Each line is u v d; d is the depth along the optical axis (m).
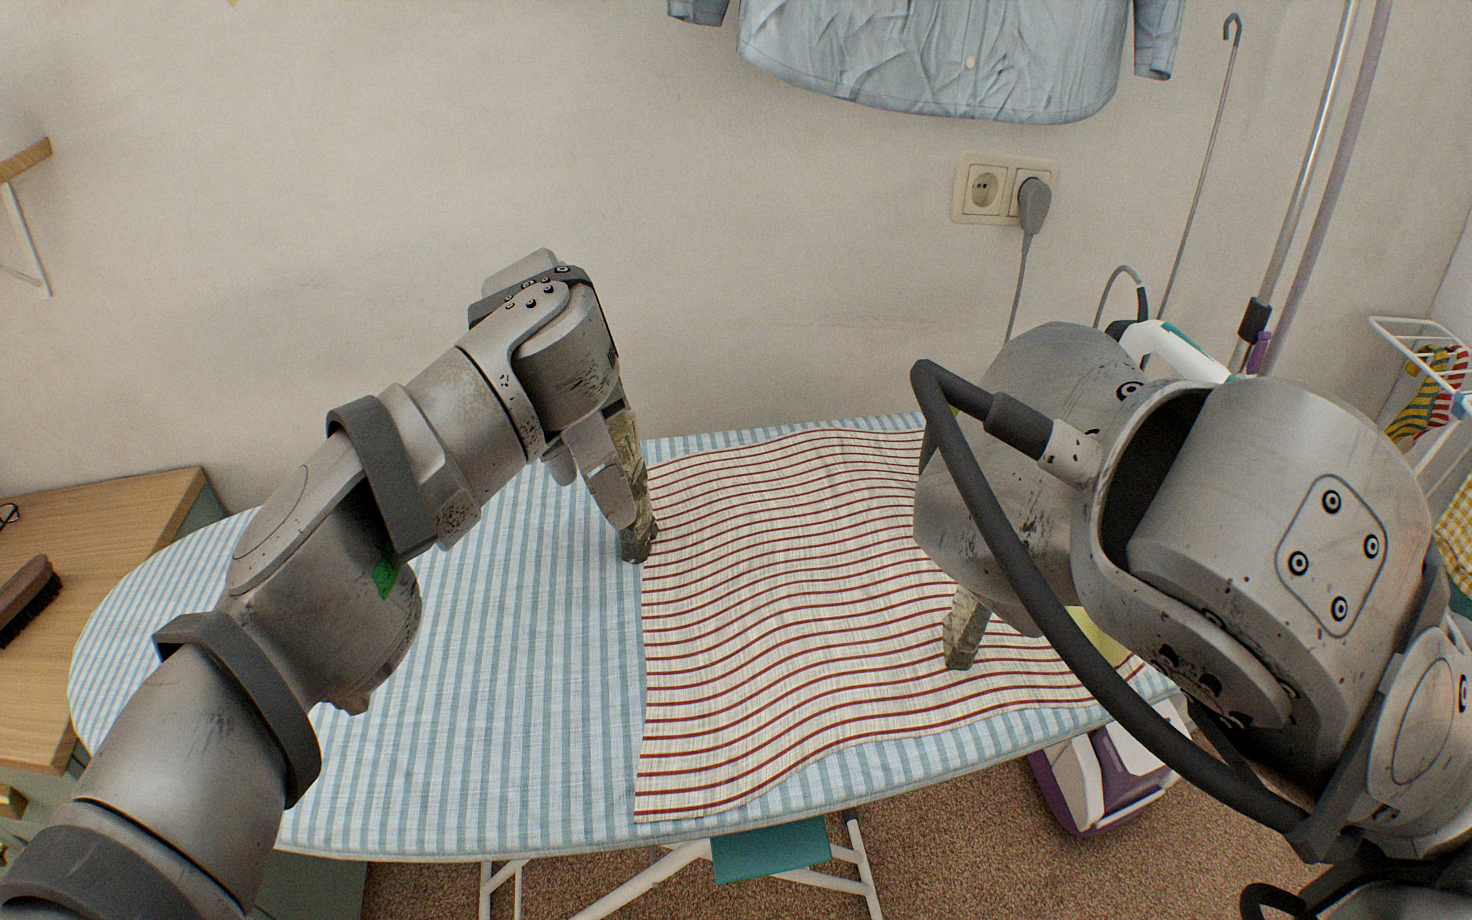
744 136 0.605
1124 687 0.095
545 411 0.260
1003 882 1.059
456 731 0.378
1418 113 0.687
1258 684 0.081
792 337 0.755
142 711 0.120
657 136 0.588
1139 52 0.541
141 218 0.475
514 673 0.416
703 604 0.468
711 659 0.432
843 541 0.519
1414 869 0.099
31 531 0.528
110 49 0.370
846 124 0.616
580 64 0.531
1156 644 0.104
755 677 0.422
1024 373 0.181
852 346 0.779
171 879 0.100
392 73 0.490
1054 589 0.150
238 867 0.122
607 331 0.279
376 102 0.501
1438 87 0.657
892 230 0.697
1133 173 0.700
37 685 0.380
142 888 0.090
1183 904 0.970
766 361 0.768
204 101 0.440
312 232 0.552
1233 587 0.081
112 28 0.361
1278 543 0.077
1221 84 0.637
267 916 0.625
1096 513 0.120
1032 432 0.126
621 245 0.647
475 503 0.234
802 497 0.557
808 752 0.381
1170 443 0.134
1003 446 0.170
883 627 0.455
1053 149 0.666
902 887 1.066
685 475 0.574
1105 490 0.120
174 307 0.542
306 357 0.627
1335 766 0.083
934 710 0.403
